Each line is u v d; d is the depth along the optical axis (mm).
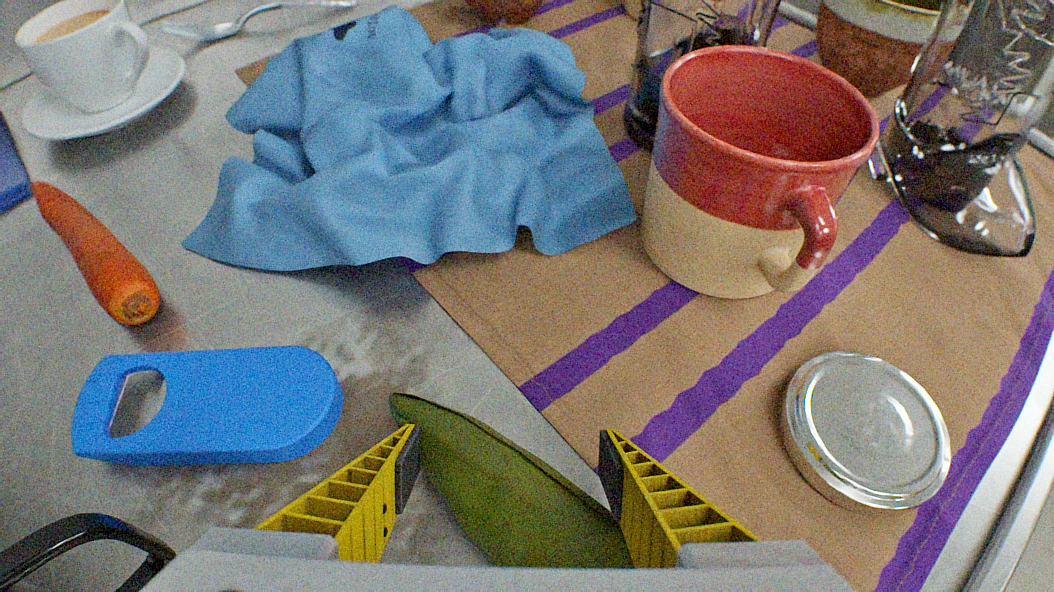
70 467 200
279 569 78
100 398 205
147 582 158
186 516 190
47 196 277
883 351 230
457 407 217
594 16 433
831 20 330
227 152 327
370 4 458
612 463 161
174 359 217
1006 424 205
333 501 122
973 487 190
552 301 250
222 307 251
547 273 260
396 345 236
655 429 210
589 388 221
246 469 201
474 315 244
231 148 329
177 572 74
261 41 421
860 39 317
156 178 313
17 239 284
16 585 127
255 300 253
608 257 266
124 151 333
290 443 195
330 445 207
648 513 125
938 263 263
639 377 224
